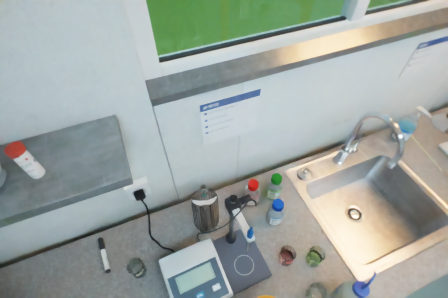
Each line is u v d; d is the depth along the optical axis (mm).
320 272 963
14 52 536
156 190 1084
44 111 652
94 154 651
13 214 555
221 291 892
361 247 1185
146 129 823
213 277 903
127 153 867
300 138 1225
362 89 1126
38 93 615
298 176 1204
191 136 927
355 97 1150
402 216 1274
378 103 1266
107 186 602
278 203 980
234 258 973
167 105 786
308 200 1135
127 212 1120
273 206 979
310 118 1135
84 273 960
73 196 583
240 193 1159
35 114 649
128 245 1022
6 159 642
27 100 616
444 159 1269
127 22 579
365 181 1393
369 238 1210
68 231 1056
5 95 590
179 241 1031
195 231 1055
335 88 1047
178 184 1114
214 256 929
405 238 1210
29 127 668
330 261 986
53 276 954
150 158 928
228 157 1111
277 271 965
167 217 1091
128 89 698
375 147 1311
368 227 1241
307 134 1223
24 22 506
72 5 516
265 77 857
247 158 1174
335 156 1259
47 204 570
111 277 952
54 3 503
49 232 1013
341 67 967
